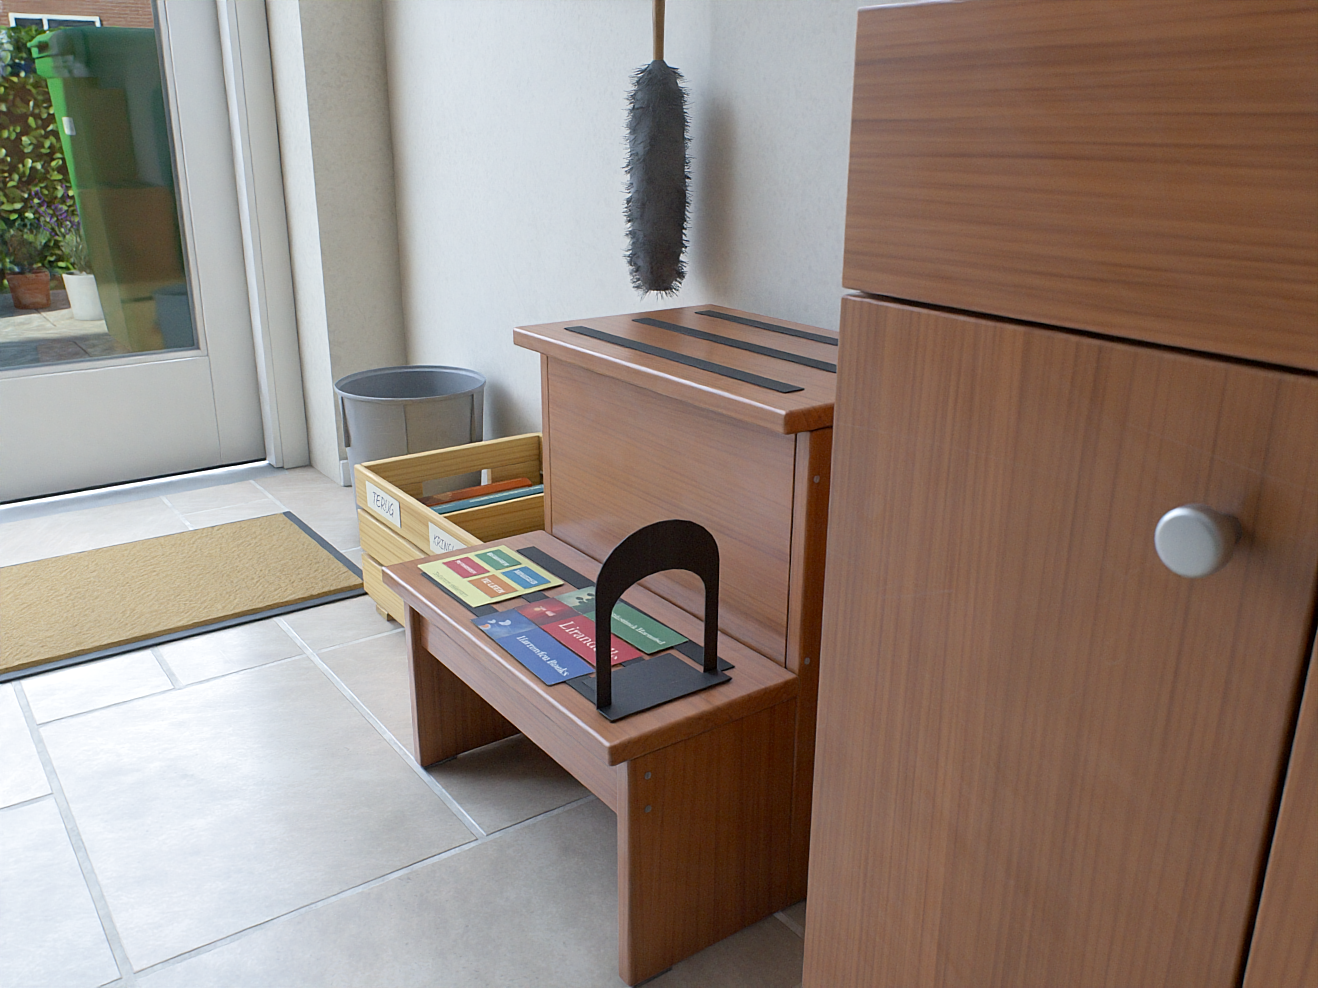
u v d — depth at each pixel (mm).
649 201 1330
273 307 2180
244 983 943
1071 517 546
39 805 1182
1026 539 570
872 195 612
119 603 1641
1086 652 553
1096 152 501
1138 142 484
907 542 638
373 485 1538
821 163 1197
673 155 1313
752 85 1261
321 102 1971
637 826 887
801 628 939
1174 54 465
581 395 1156
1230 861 511
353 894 1050
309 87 1953
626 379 1028
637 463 1094
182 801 1189
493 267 1832
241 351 2226
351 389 1872
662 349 1070
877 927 720
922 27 565
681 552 897
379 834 1136
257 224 2123
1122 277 502
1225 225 461
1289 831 486
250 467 2274
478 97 1770
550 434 1223
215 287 2166
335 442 2159
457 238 1918
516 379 1838
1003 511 579
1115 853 561
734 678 943
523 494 1613
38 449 2062
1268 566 472
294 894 1049
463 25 1767
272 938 994
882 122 597
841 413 662
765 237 1290
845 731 711
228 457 2266
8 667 1451
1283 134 436
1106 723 551
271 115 2086
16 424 2030
